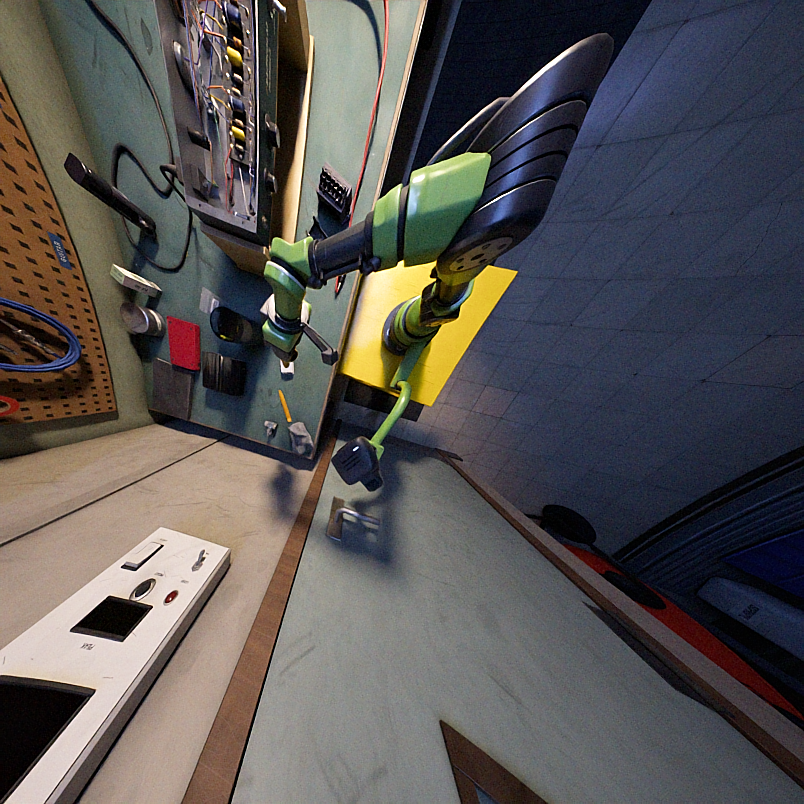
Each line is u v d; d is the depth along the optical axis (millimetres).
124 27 477
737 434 1200
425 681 330
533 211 144
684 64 939
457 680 345
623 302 1094
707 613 1488
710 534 1224
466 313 614
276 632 318
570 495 1402
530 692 370
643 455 1274
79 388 579
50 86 510
